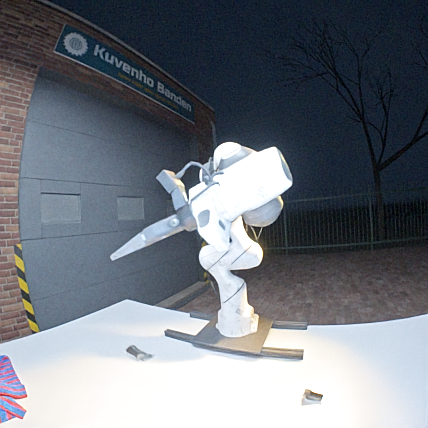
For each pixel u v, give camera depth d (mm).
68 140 2012
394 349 479
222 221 352
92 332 832
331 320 2053
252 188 334
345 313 2126
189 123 4023
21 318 1177
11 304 1130
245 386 512
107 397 428
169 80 3484
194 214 366
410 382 296
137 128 3045
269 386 496
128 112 2875
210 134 4824
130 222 2825
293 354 613
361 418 266
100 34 2041
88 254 2175
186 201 404
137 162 3026
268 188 335
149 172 3251
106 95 2327
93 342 744
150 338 829
